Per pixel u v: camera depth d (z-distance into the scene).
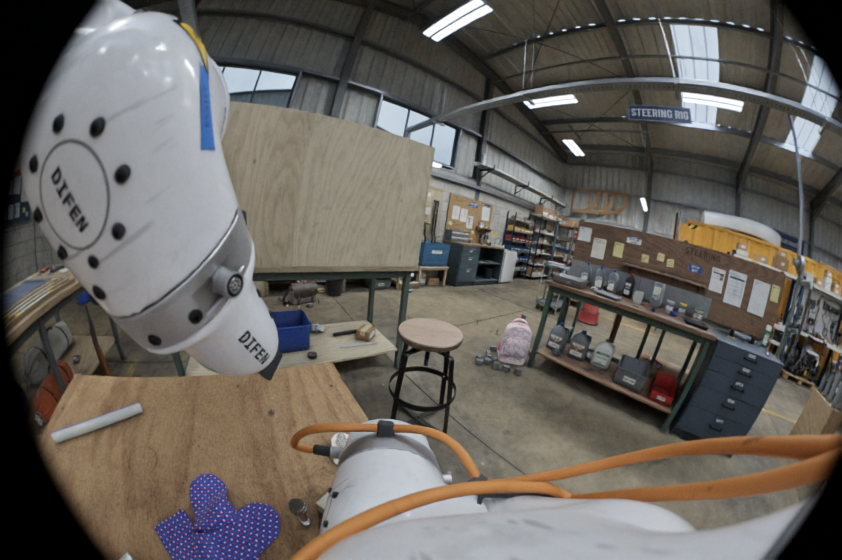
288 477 0.282
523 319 2.373
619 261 2.105
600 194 7.766
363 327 2.061
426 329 1.333
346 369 1.866
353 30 3.009
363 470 0.105
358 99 3.644
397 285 4.353
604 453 1.158
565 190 8.864
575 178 8.503
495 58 4.821
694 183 4.965
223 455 0.259
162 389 0.304
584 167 8.129
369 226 1.540
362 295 3.765
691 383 1.130
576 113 5.970
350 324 2.264
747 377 0.741
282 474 0.283
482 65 4.931
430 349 1.158
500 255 6.096
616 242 2.119
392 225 1.644
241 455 0.280
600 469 0.081
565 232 8.829
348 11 2.753
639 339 3.346
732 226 3.069
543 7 2.697
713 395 0.958
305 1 2.167
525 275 7.587
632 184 6.763
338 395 0.540
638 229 6.668
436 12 3.529
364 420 0.479
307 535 0.191
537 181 7.752
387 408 1.522
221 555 0.086
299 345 1.616
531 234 7.260
